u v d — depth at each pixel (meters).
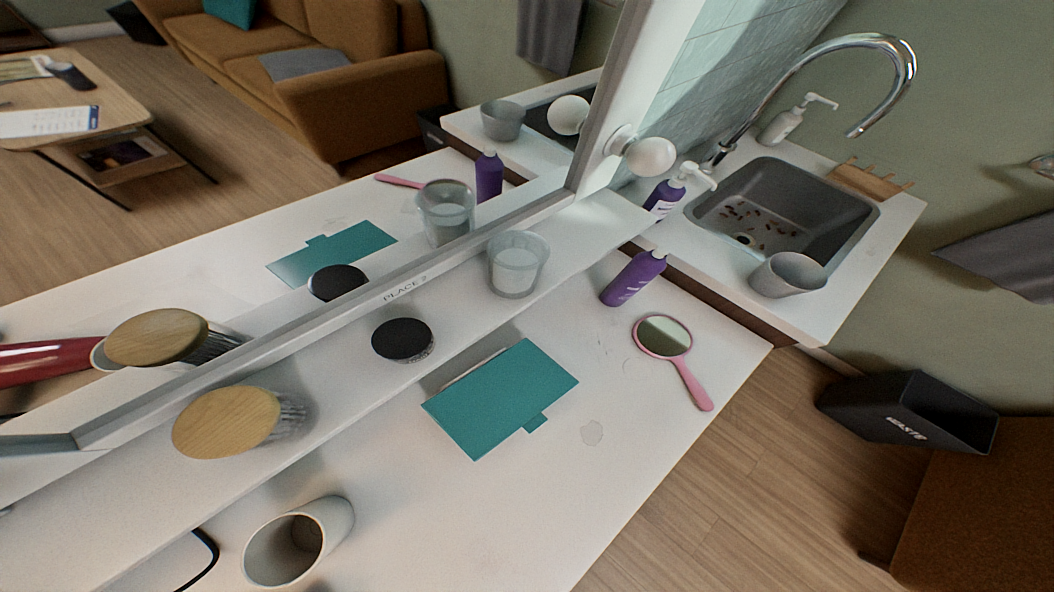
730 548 1.083
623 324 0.644
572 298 0.664
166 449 0.338
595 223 0.578
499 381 0.486
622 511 0.476
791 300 0.623
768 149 0.902
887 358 1.287
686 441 0.537
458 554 0.431
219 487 0.326
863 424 1.256
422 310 0.453
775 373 1.445
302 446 0.352
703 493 1.161
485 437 0.444
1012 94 0.675
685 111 0.614
